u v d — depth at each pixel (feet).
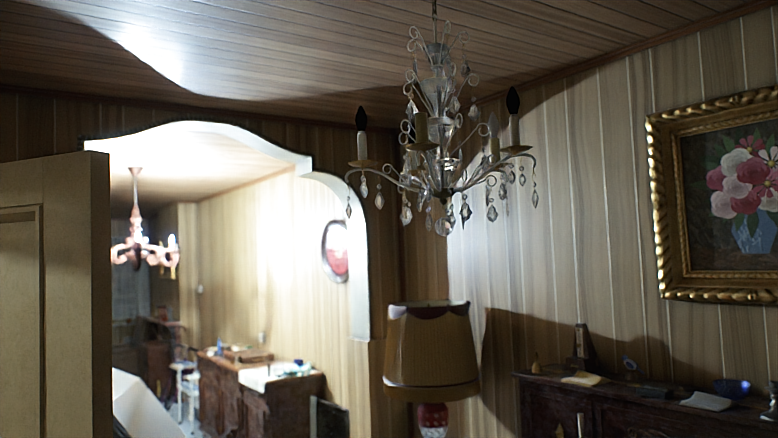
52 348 3.117
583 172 8.630
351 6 6.335
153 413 17.076
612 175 8.221
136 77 8.434
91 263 3.030
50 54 7.396
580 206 8.674
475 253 10.590
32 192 3.232
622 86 8.090
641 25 7.214
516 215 9.750
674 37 7.413
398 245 12.520
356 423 12.166
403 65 8.375
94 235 3.056
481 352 10.456
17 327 3.258
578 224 8.704
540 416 8.053
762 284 6.509
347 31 7.031
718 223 6.967
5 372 3.283
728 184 6.860
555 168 9.065
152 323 27.445
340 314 14.792
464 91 9.851
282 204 17.841
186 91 9.217
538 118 9.353
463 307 9.712
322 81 8.979
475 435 10.586
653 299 7.703
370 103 10.383
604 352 8.327
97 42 7.063
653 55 7.706
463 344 9.538
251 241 20.041
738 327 6.816
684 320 7.354
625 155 8.050
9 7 6.031
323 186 15.577
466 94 10.043
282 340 17.832
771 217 6.487
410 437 12.231
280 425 14.727
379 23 6.828
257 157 15.348
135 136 9.861
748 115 6.615
